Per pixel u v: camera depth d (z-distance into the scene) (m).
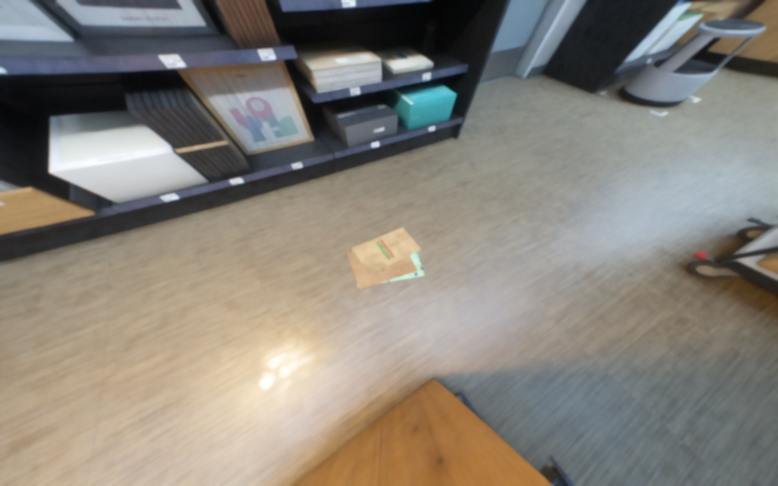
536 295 0.921
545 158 1.468
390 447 0.475
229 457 0.636
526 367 0.774
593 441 0.684
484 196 1.246
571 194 1.279
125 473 0.624
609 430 0.700
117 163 0.802
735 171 1.428
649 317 0.895
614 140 1.606
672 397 0.757
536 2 1.741
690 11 2.076
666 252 1.073
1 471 0.635
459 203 1.207
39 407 0.695
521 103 1.893
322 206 1.155
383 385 0.727
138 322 0.814
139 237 1.008
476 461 0.308
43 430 0.670
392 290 0.907
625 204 1.246
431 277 0.947
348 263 0.970
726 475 0.674
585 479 0.644
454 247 1.040
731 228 1.171
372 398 0.708
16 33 0.668
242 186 1.090
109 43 0.717
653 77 1.796
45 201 0.775
